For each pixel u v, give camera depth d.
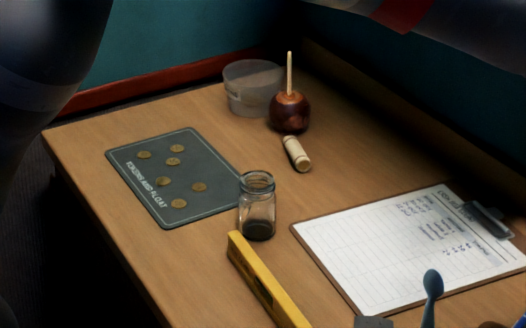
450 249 1.282
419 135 1.550
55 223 1.789
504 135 1.386
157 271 1.256
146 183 1.456
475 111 1.436
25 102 0.755
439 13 0.757
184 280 1.237
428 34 0.785
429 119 1.515
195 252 1.293
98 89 1.721
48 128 1.704
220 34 1.824
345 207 1.388
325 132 1.600
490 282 1.218
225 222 1.358
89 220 1.496
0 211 0.893
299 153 1.489
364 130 1.604
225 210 1.384
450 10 0.753
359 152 1.535
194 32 1.791
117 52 1.720
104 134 1.609
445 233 1.316
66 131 1.622
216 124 1.635
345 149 1.545
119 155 1.537
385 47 1.623
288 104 1.572
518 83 1.336
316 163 1.506
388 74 1.631
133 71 1.753
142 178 1.469
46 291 1.838
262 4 1.850
